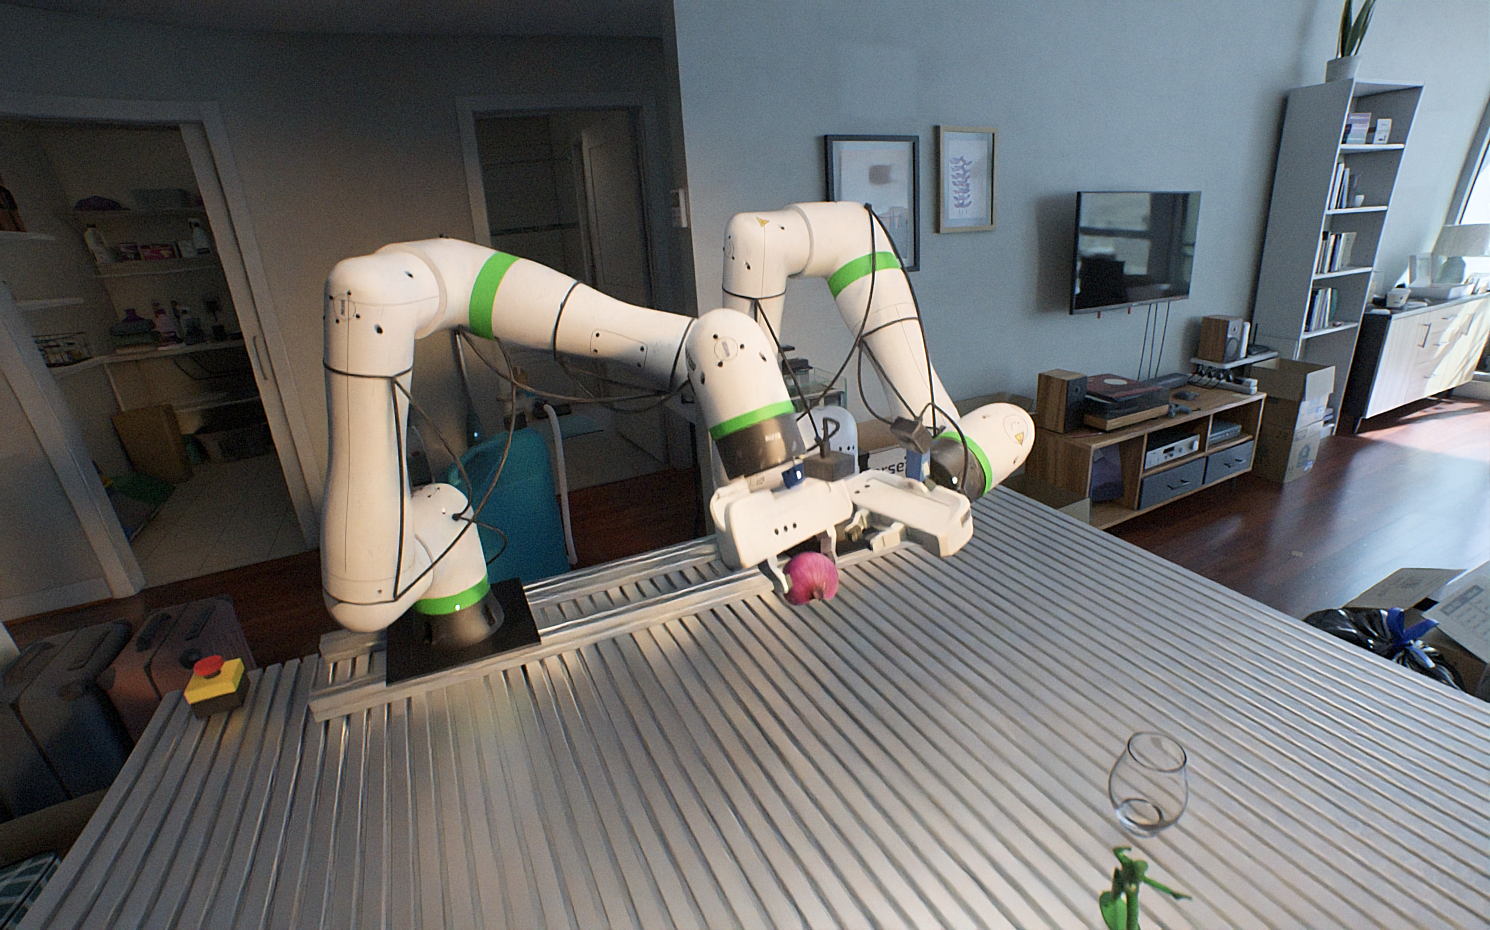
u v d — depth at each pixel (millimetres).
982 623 1190
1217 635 1096
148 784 910
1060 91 2733
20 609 2913
